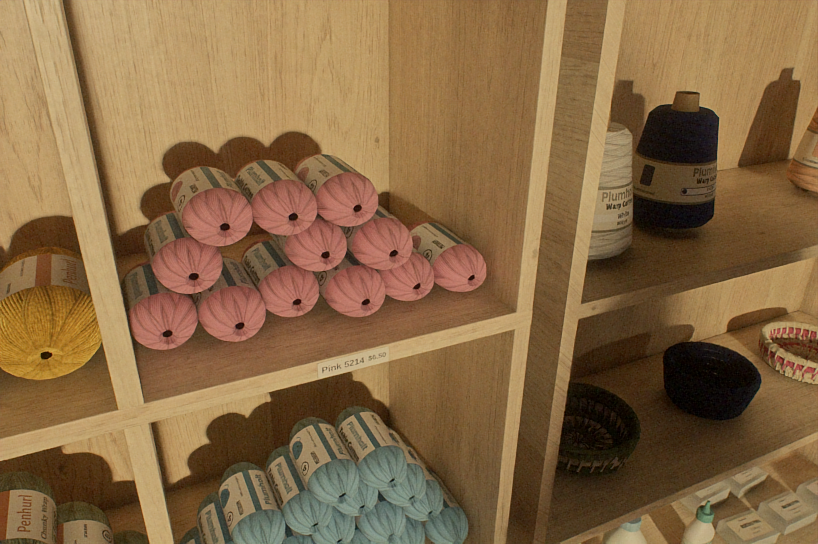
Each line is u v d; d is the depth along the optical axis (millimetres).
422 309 607
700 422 1039
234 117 703
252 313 530
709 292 1219
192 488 870
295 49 702
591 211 593
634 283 697
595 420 1021
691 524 1152
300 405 903
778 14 1001
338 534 708
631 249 781
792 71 1068
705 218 810
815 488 1310
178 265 510
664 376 1096
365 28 726
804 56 1066
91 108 639
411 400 889
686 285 717
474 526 779
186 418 831
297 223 525
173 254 514
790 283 1330
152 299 523
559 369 664
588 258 722
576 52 551
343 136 767
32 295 479
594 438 982
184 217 509
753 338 1276
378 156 798
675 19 916
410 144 742
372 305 571
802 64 1072
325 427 727
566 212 602
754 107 1063
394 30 725
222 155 714
